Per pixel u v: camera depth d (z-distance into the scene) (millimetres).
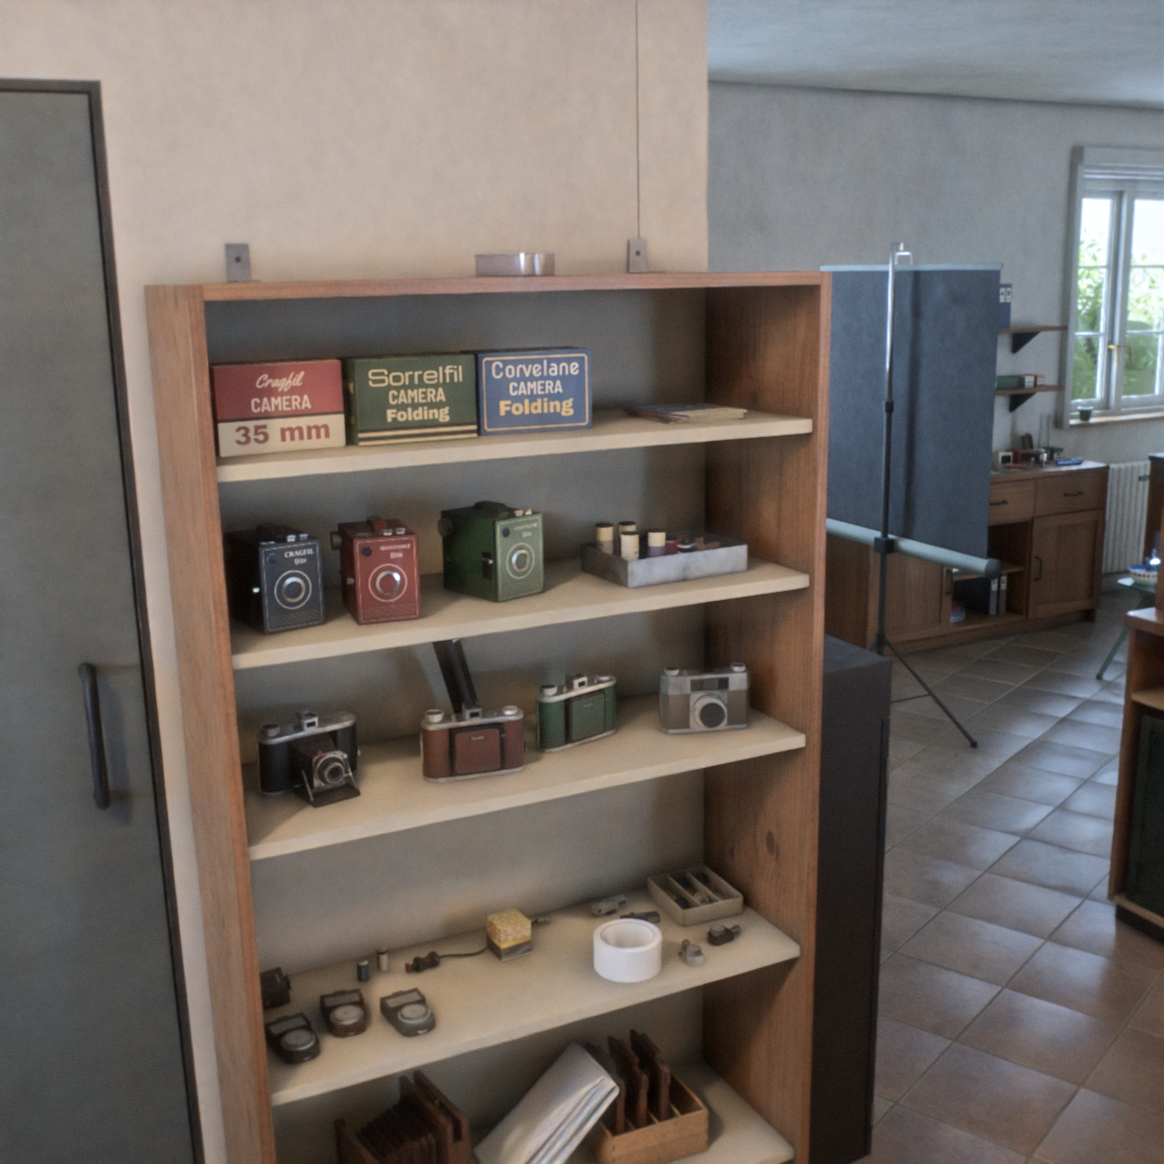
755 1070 2159
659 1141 2030
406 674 1925
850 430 5211
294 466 1503
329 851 1926
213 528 1464
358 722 1906
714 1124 2139
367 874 1961
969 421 4600
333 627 1628
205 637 1544
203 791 1705
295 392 1570
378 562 1625
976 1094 2908
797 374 1830
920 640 6280
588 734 1889
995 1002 3274
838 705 2370
